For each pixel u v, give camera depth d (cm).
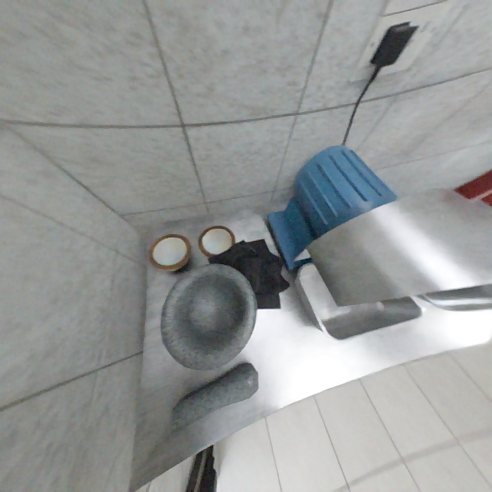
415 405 89.0
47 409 22.4
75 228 30.4
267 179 46.0
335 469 77.6
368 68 30.3
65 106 25.0
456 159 67.8
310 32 25.1
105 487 28.5
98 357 29.2
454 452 83.7
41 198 26.7
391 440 82.9
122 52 22.1
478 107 48.1
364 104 36.2
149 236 46.9
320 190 30.5
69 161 30.6
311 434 81.1
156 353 34.1
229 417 30.5
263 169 42.4
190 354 24.8
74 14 20.0
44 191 27.4
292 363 34.4
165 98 26.0
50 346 23.3
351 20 25.7
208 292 35.7
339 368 34.6
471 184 28.9
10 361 20.1
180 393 31.6
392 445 82.3
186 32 22.0
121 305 36.4
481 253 17.6
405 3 26.0
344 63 29.2
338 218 28.0
